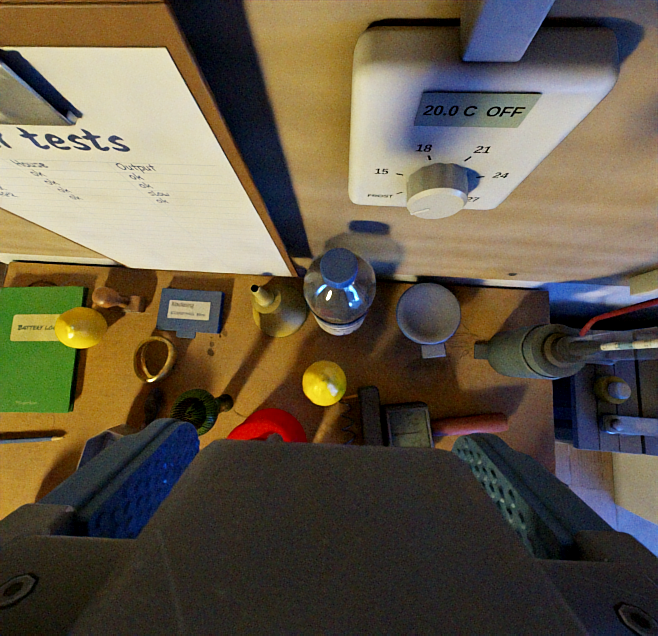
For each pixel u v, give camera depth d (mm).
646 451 521
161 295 526
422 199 168
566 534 61
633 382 539
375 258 393
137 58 114
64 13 101
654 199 228
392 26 121
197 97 130
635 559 54
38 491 499
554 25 121
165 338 513
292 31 130
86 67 119
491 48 109
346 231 320
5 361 522
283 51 139
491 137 142
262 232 261
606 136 173
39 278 558
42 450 509
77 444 508
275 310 460
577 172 204
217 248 308
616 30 121
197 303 519
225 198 209
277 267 356
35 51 114
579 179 211
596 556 55
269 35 132
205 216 239
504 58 112
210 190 201
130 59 114
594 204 239
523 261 367
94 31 106
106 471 72
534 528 66
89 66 118
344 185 238
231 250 310
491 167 162
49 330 526
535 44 115
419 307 461
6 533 54
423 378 494
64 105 138
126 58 114
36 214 258
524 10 97
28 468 506
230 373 512
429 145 149
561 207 247
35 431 515
